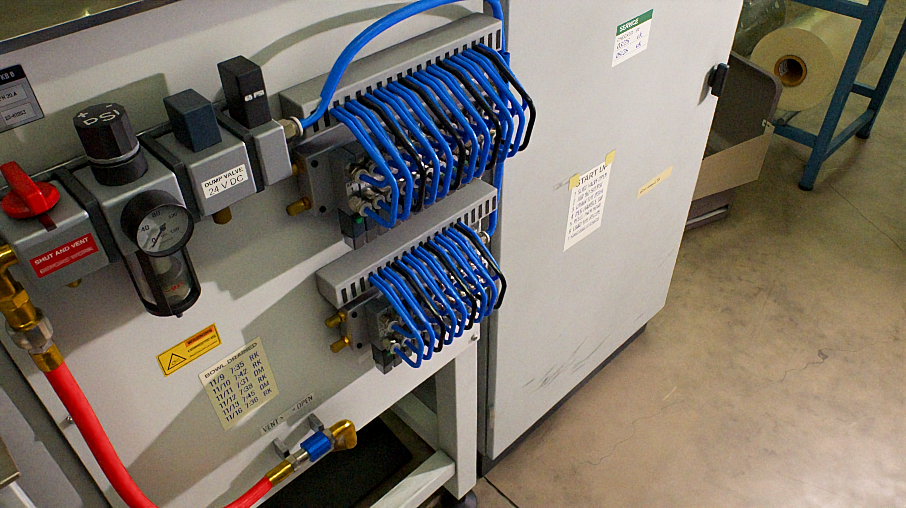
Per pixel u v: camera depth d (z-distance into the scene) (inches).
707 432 59.16
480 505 54.50
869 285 72.31
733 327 68.22
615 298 54.96
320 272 28.61
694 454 57.57
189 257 21.73
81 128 17.69
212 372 27.27
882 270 73.99
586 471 56.58
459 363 41.83
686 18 41.44
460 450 47.88
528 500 54.74
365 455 56.26
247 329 27.54
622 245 50.89
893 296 71.02
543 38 32.51
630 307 58.40
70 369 22.69
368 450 56.56
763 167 89.04
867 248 76.73
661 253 57.53
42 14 17.29
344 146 25.13
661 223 54.33
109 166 18.40
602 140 41.22
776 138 94.22
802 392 62.13
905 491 54.69
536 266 42.87
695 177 54.83
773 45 82.04
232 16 20.88
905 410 60.46
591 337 55.28
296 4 22.22
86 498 26.09
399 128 23.63
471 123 27.25
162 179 19.09
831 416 60.14
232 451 30.41
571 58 34.91
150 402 25.77
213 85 21.51
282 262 27.16
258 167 21.35
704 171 72.36
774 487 55.17
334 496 53.84
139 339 24.07
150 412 26.00
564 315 49.45
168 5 19.39
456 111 24.64
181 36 20.07
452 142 24.86
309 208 25.84
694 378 63.56
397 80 24.95
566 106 36.68
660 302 63.46
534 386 51.73
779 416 60.24
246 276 26.18
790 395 61.90
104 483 26.05
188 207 20.25
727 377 63.57
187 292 22.23
